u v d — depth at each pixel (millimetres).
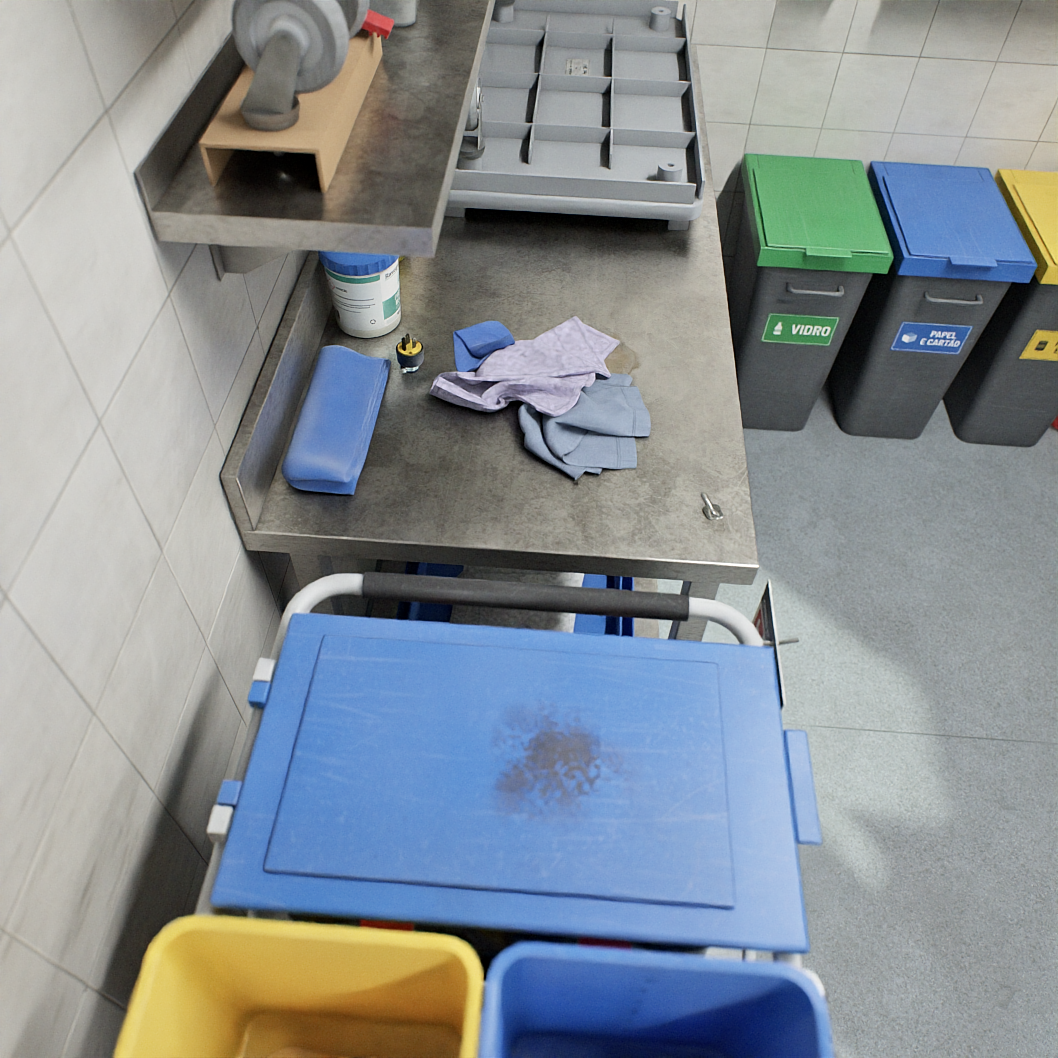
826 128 2230
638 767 777
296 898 705
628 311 1393
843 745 1866
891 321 2142
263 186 836
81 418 722
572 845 732
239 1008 703
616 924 698
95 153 715
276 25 753
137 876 884
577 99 1707
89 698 766
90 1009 805
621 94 1725
